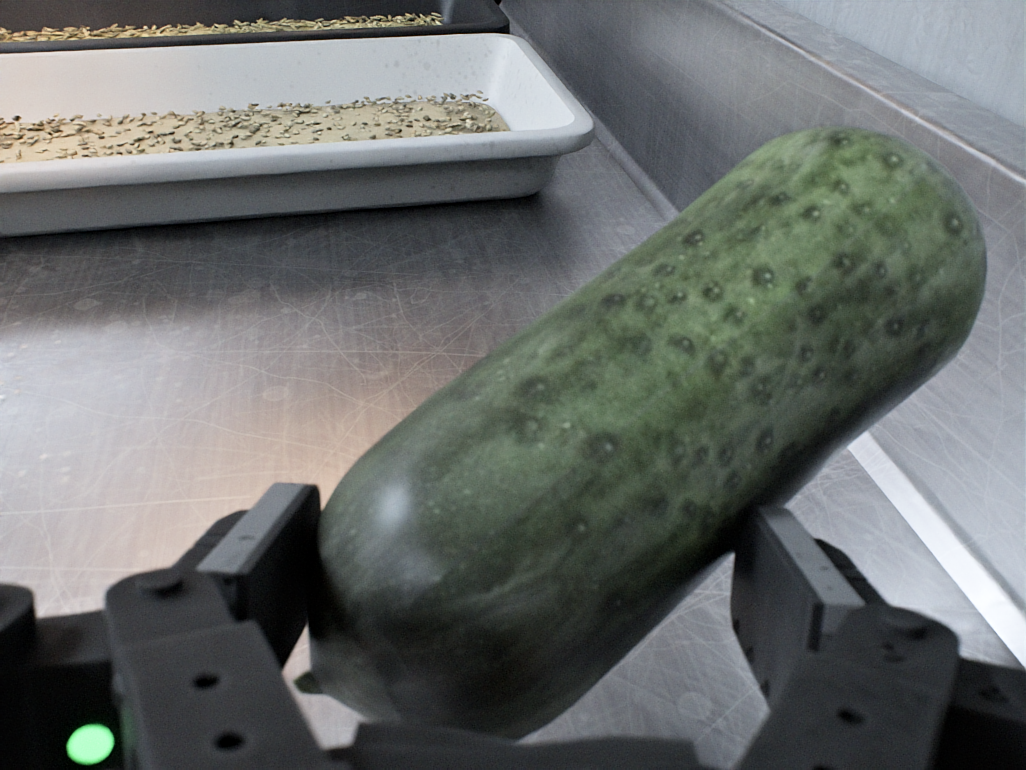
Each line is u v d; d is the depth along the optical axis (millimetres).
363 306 340
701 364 130
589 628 123
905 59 296
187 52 490
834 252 139
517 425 126
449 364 309
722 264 140
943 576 230
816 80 276
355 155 371
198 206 386
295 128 465
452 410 131
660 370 129
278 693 71
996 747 91
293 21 645
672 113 398
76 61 480
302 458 266
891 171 145
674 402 128
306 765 63
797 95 289
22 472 259
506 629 116
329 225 399
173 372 303
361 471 128
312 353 313
